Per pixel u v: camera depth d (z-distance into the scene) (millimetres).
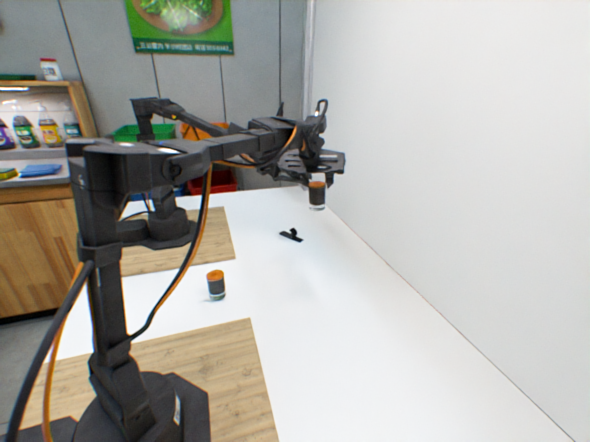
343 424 459
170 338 588
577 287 414
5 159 1527
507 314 521
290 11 1818
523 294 489
